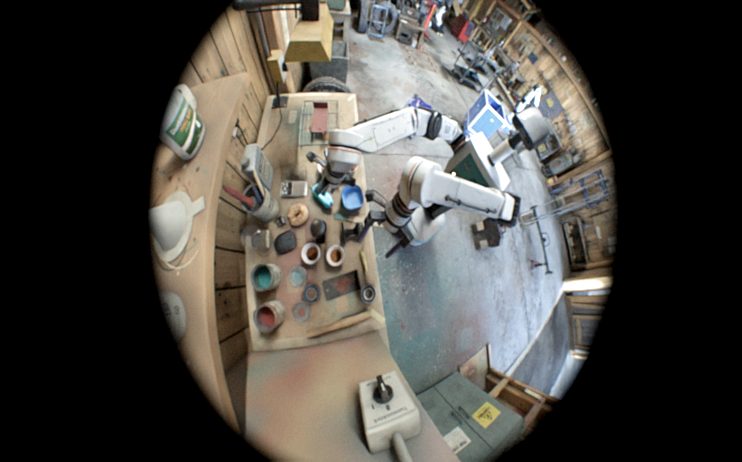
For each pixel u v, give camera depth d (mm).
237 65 408
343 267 614
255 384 256
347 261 625
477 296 1732
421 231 1440
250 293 477
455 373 1301
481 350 1545
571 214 3071
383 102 2138
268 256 536
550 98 3079
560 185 3356
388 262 1537
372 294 607
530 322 1919
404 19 2541
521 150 2427
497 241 1725
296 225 589
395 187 1790
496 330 1686
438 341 1452
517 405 942
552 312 2196
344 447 140
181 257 134
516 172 2859
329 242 624
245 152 454
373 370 336
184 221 145
